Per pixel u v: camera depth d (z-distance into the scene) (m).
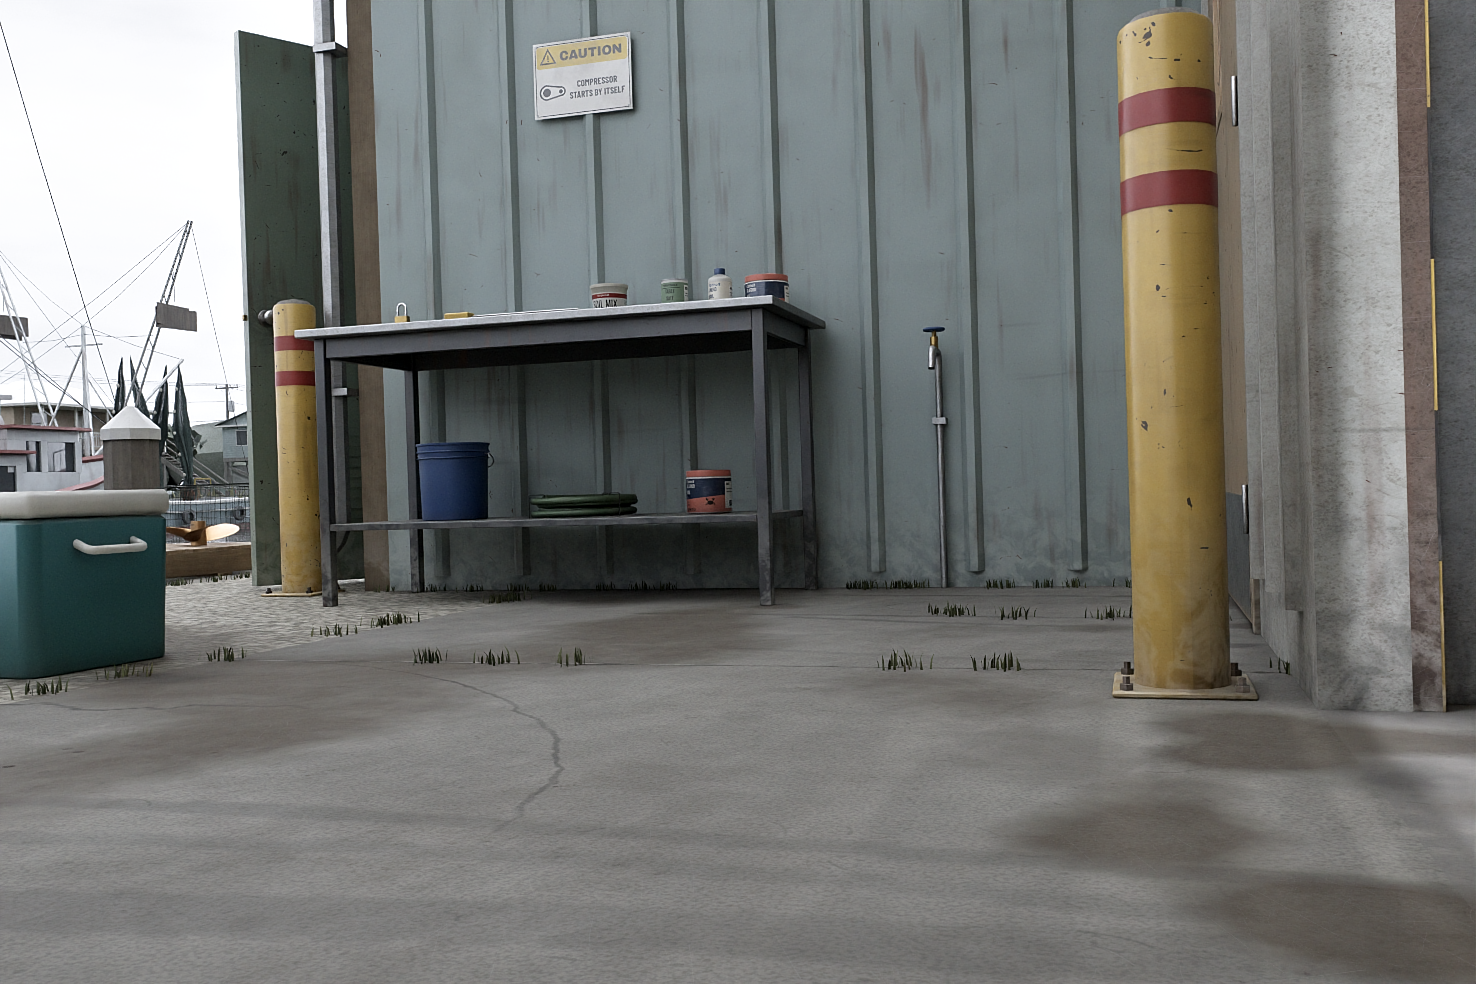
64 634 2.556
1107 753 1.538
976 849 1.154
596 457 4.331
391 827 1.294
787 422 4.162
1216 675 1.921
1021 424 3.950
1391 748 1.522
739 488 4.211
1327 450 1.773
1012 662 2.264
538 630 3.103
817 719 1.815
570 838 1.231
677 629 3.032
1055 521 3.925
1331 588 1.774
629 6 4.299
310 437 4.496
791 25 4.141
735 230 4.204
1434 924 0.935
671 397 4.275
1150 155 1.925
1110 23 3.860
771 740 1.675
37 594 2.503
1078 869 1.087
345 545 5.021
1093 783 1.390
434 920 1.006
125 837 1.289
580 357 4.271
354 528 3.938
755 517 3.572
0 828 1.342
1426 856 1.097
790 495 4.162
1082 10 3.882
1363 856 1.102
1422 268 1.736
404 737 1.775
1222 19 3.033
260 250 4.814
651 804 1.354
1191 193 1.911
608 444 4.336
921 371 4.036
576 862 1.151
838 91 4.099
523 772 1.529
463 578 4.505
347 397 5.037
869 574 4.092
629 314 3.631
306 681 2.353
